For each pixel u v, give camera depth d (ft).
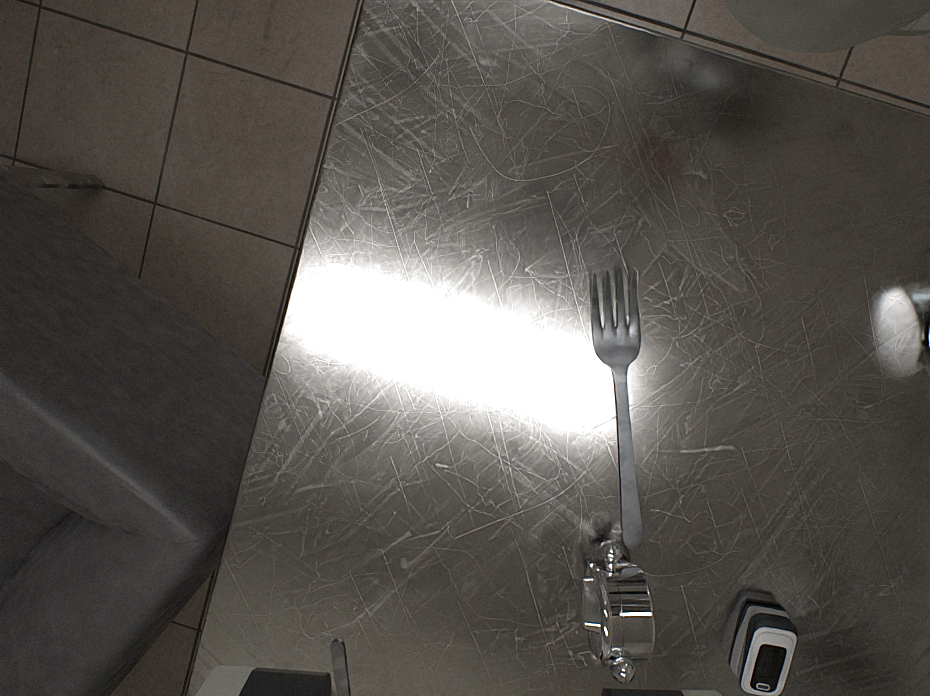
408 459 1.713
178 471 2.578
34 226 3.335
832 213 1.544
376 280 1.639
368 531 1.755
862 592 1.697
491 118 1.556
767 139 1.525
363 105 1.569
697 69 1.509
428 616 1.786
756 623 1.648
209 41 4.415
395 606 1.787
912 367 1.592
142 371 2.931
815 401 1.621
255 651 1.838
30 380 2.439
